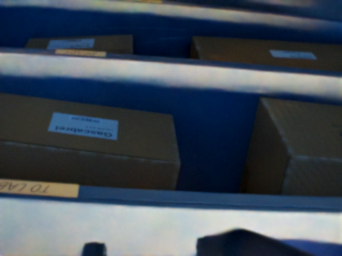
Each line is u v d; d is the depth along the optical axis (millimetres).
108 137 795
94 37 1238
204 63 888
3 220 503
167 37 1266
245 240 88
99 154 752
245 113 916
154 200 518
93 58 860
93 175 764
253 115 919
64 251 522
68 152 746
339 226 531
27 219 504
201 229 520
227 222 519
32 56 850
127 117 870
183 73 879
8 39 1241
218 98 901
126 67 868
